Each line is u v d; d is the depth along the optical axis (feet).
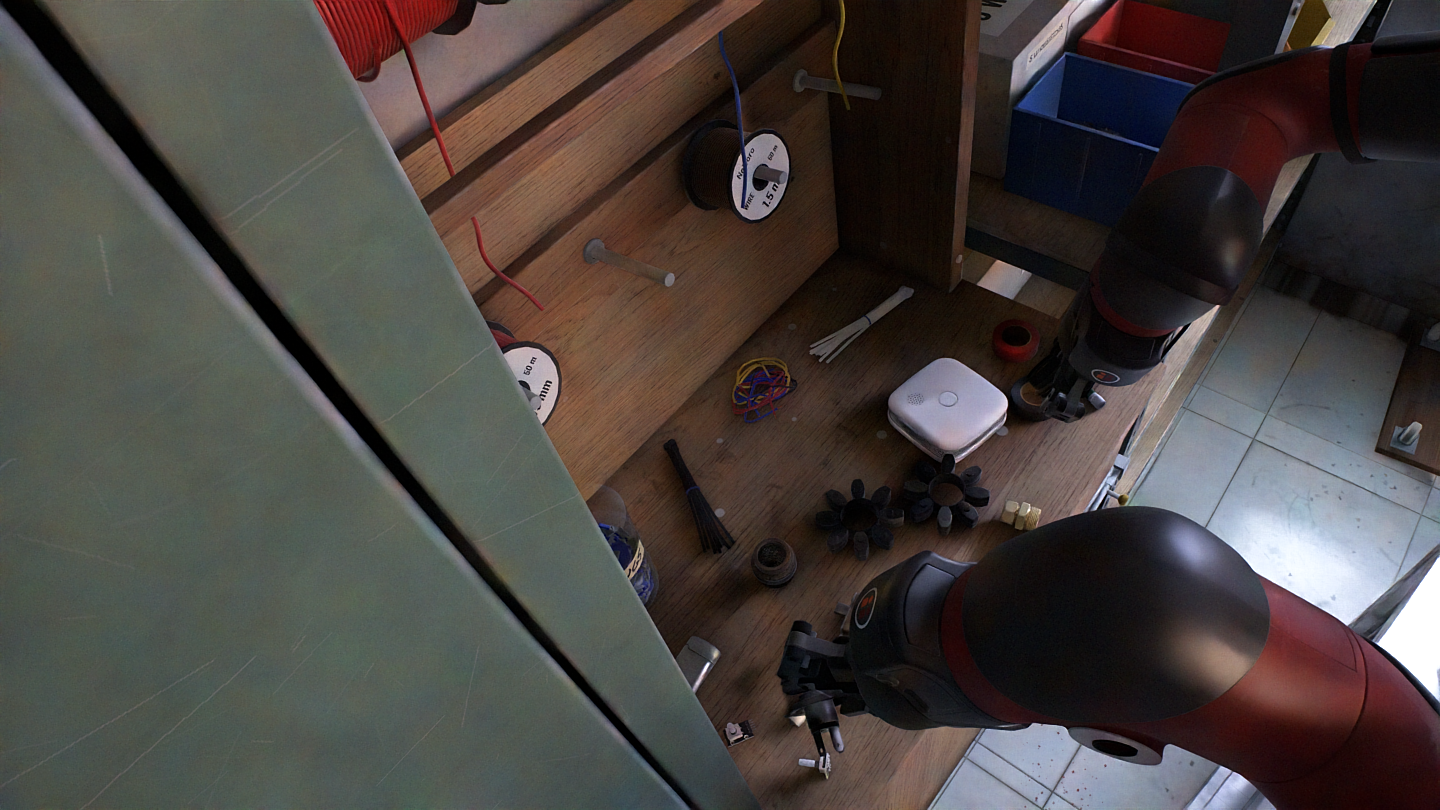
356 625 0.473
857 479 3.075
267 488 0.385
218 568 0.383
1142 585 1.001
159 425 0.331
